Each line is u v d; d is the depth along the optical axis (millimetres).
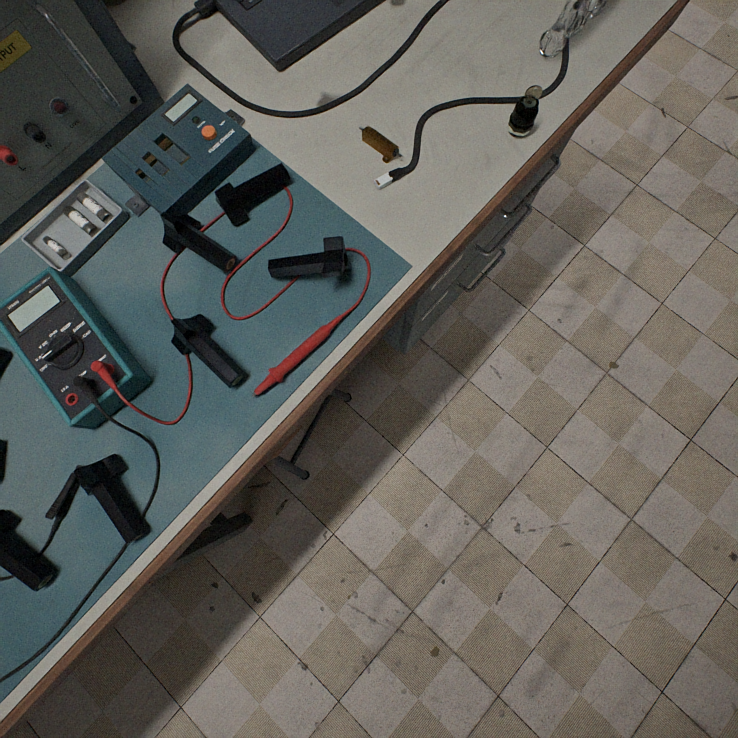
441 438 1248
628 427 1236
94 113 508
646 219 1375
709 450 1214
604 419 1243
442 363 1295
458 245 511
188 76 578
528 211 759
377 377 1293
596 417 1245
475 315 1324
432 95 558
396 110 555
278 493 1230
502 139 540
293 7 571
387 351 1309
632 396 1255
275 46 558
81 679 1142
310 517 1212
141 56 588
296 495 1227
